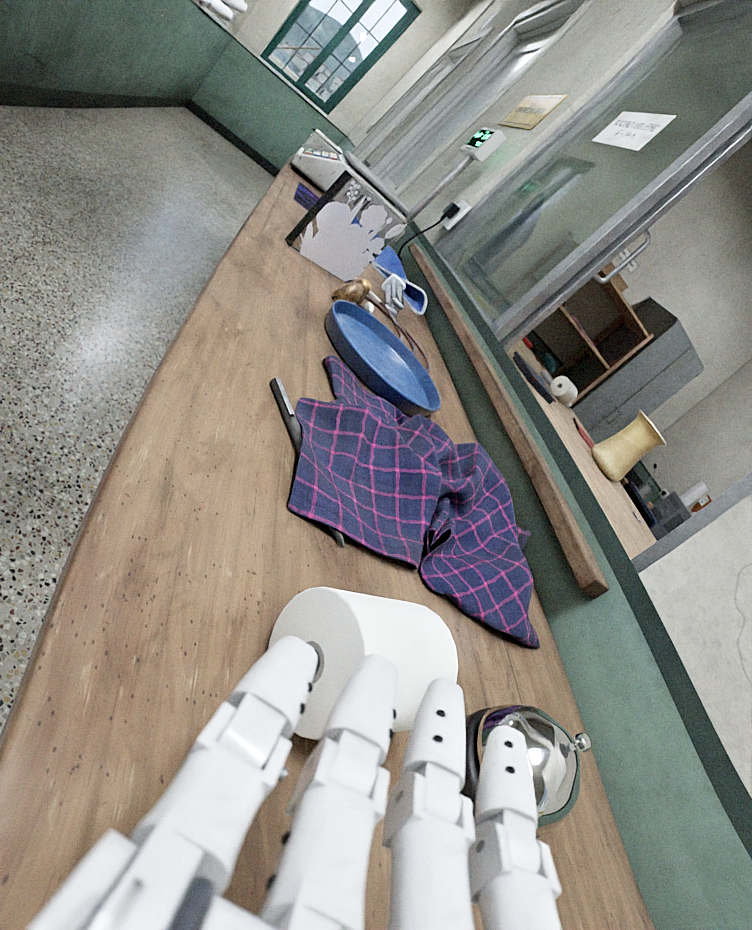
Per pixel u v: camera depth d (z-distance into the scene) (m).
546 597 0.479
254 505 0.263
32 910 0.094
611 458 1.003
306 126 5.286
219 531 0.232
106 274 1.828
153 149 3.202
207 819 0.054
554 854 0.241
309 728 0.171
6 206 1.576
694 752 0.299
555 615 0.460
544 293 0.796
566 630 0.443
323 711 0.169
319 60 4.850
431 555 0.351
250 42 4.579
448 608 0.342
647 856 0.284
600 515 0.478
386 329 0.628
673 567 0.391
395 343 0.635
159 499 0.216
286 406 0.340
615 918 0.239
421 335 0.864
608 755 0.347
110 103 3.061
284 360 0.401
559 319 3.570
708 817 0.271
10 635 0.824
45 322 1.410
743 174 2.868
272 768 0.071
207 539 0.223
